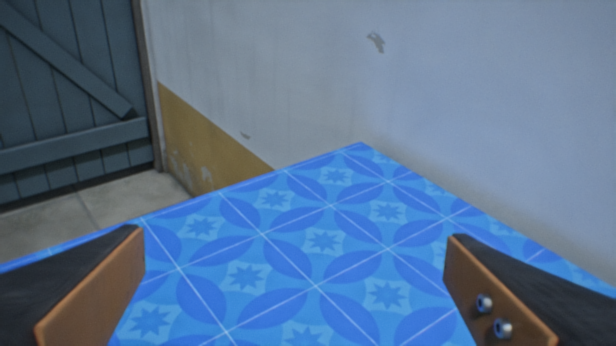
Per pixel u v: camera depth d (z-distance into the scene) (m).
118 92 2.066
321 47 1.138
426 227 0.810
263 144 1.500
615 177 0.693
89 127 2.055
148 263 0.716
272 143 1.454
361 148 1.041
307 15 1.146
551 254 0.761
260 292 0.673
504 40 0.768
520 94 0.773
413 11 0.894
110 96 2.029
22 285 0.078
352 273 0.711
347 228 0.802
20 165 1.930
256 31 1.345
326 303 0.659
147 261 0.720
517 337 0.079
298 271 0.711
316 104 1.219
